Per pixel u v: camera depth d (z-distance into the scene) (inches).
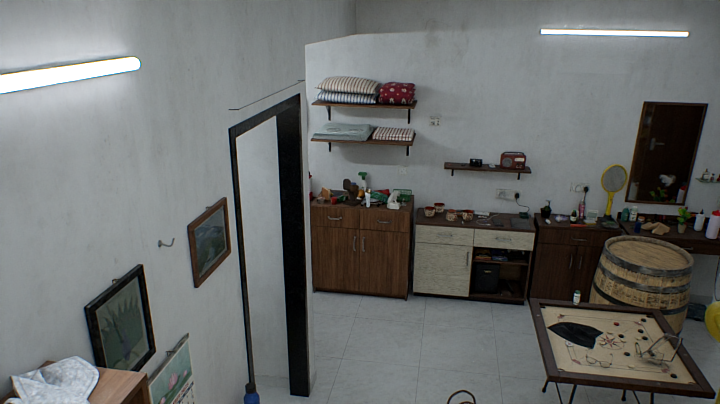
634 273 146.58
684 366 118.29
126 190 55.87
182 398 70.58
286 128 118.39
